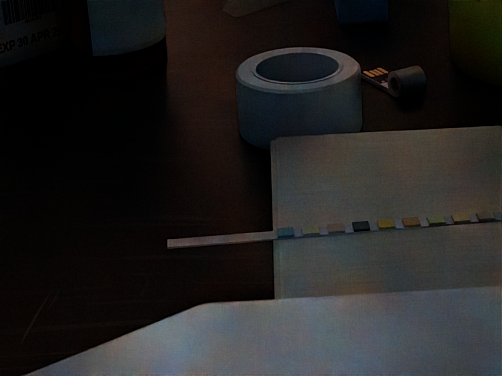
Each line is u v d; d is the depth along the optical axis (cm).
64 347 37.8
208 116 52.8
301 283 37.4
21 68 59.3
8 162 49.9
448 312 14.7
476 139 45.7
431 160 44.4
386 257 38.4
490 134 46.0
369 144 45.9
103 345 15.5
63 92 56.2
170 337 14.8
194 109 53.6
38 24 59.9
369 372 13.7
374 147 45.6
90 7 54.7
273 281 40.6
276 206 42.4
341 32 61.0
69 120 53.3
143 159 49.4
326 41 60.0
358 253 38.8
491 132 46.2
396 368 13.8
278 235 39.8
